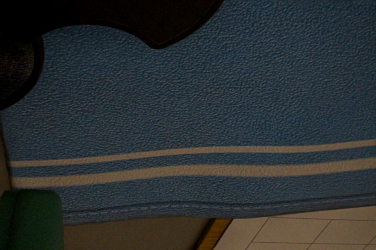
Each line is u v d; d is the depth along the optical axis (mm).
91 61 241
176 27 216
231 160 293
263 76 258
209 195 309
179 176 299
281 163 295
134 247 347
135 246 347
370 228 353
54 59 238
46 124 264
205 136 281
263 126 280
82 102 257
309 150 291
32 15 209
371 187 317
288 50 249
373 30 246
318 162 297
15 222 130
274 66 255
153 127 273
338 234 353
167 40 220
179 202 313
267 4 231
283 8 233
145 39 219
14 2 204
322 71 260
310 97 270
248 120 276
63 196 300
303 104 273
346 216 340
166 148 284
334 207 327
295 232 346
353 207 329
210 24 235
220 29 237
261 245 352
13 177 289
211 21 234
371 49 254
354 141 293
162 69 249
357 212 339
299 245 357
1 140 272
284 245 355
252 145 287
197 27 216
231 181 301
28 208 133
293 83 263
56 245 133
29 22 211
